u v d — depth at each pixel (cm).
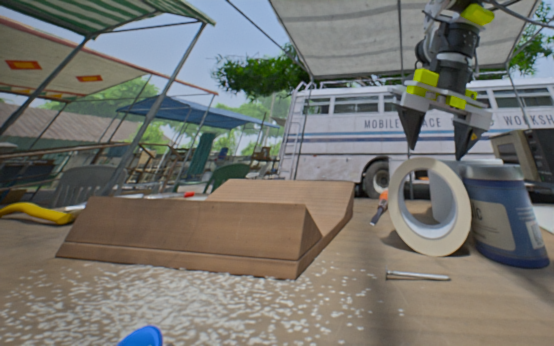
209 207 21.6
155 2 229.9
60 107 1381.3
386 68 382.5
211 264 19.0
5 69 445.3
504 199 22.3
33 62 450.8
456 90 27.6
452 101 26.8
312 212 32.9
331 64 373.9
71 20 228.8
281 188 39.3
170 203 22.5
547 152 167.9
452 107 27.0
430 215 37.6
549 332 12.4
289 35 325.5
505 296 15.7
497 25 287.2
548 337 12.1
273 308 14.4
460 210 23.3
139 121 1686.2
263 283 17.3
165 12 239.3
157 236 21.0
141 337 7.7
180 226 21.1
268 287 16.7
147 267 19.8
